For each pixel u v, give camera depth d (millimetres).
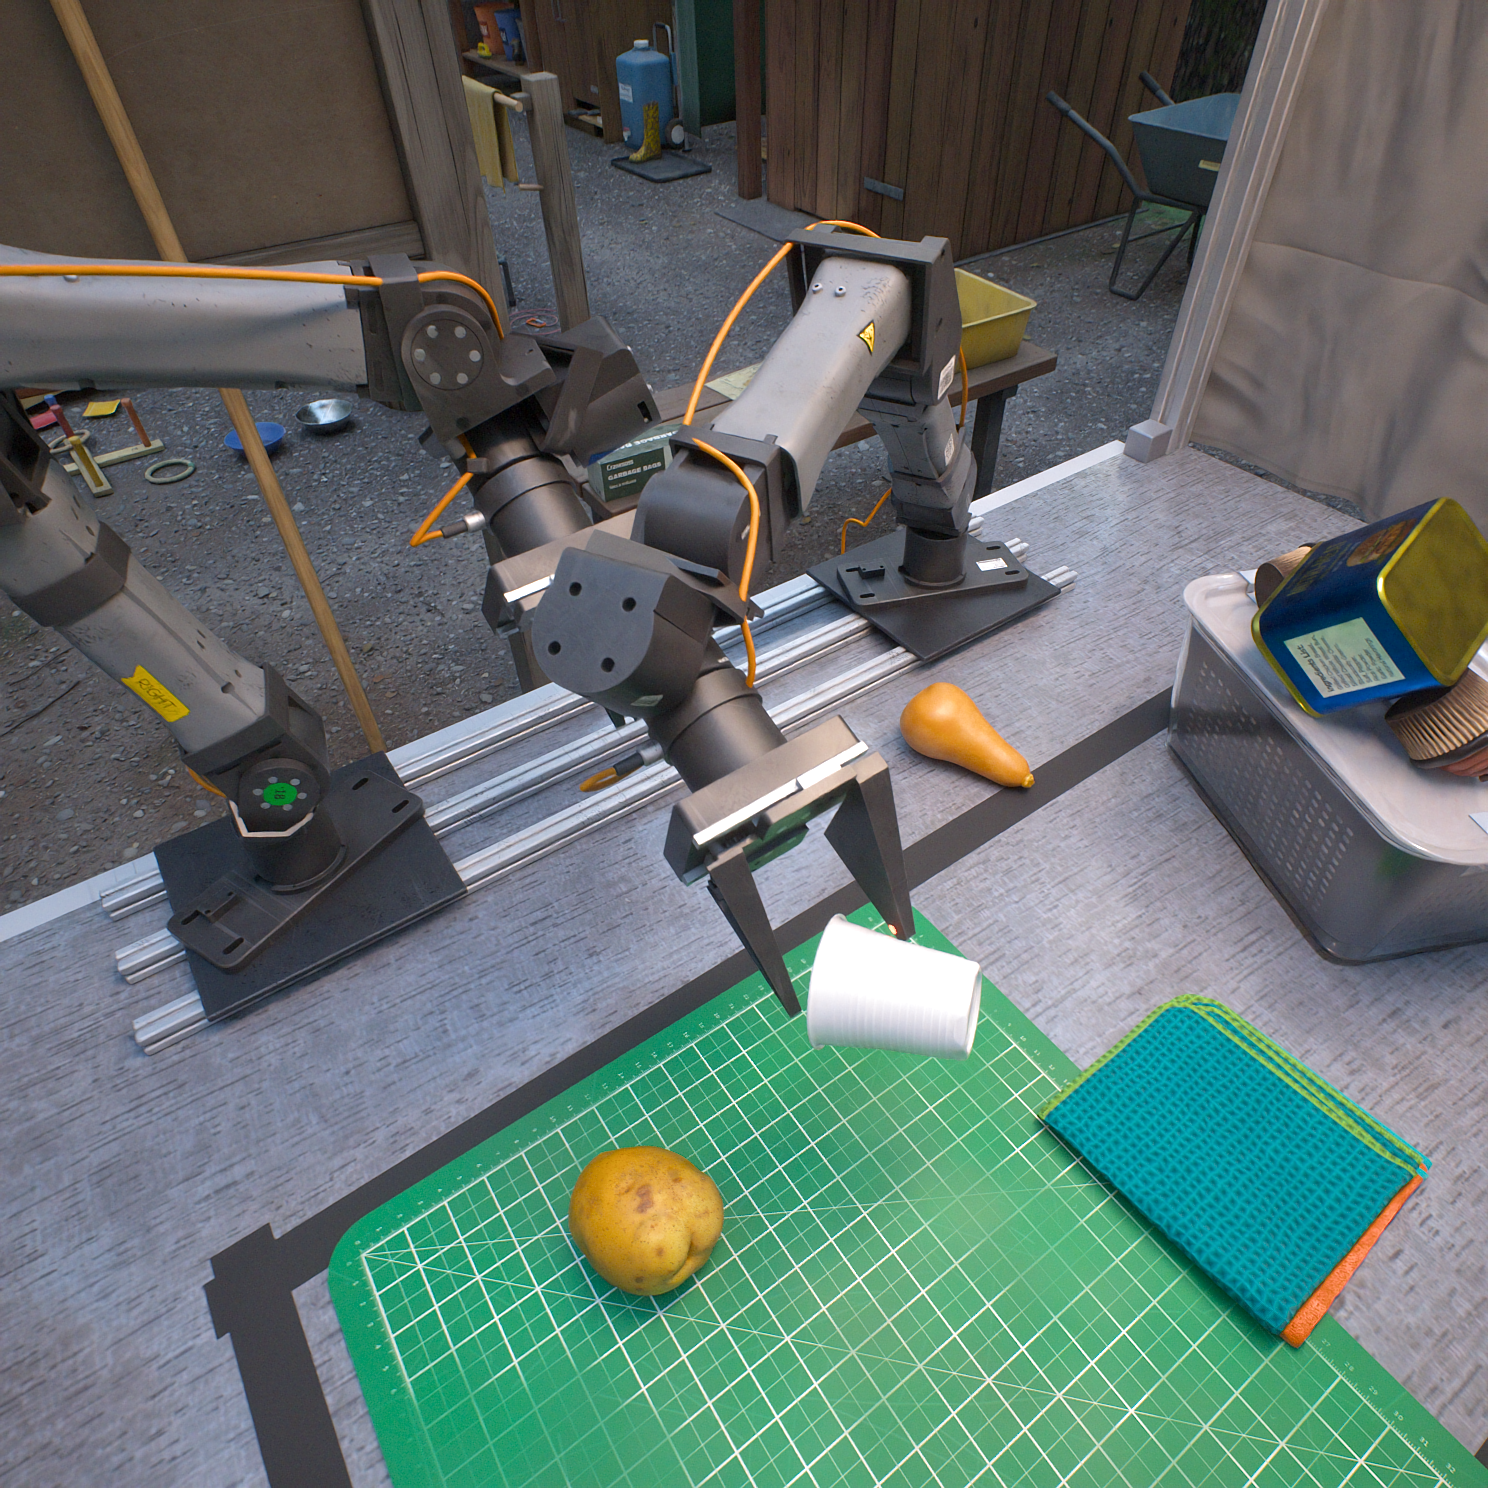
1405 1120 617
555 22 5828
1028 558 1083
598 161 5627
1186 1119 602
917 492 868
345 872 740
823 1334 536
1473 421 1004
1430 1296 546
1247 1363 522
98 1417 523
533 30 6137
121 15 1129
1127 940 717
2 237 1178
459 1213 588
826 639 955
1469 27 888
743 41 4540
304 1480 500
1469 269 961
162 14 1146
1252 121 1014
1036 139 4067
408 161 1331
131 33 1141
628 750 878
